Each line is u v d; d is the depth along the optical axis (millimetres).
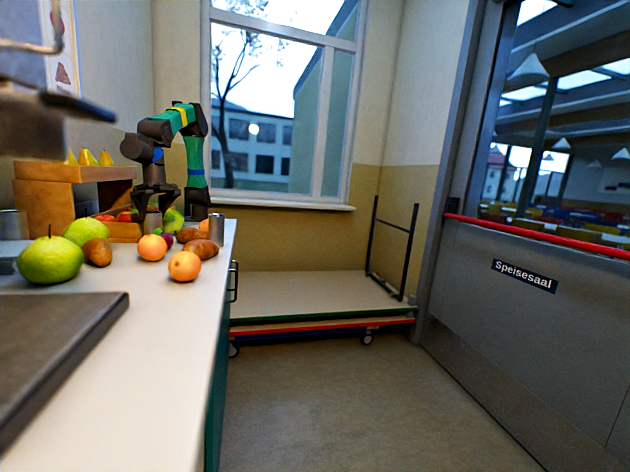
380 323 1735
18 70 333
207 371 321
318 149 2294
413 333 1879
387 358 1715
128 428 245
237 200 2045
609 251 859
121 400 272
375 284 2115
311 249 2420
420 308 1820
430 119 1794
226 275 615
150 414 260
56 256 480
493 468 1092
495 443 1202
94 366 313
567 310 1045
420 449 1143
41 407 249
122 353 338
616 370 903
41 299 387
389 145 2296
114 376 301
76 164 782
